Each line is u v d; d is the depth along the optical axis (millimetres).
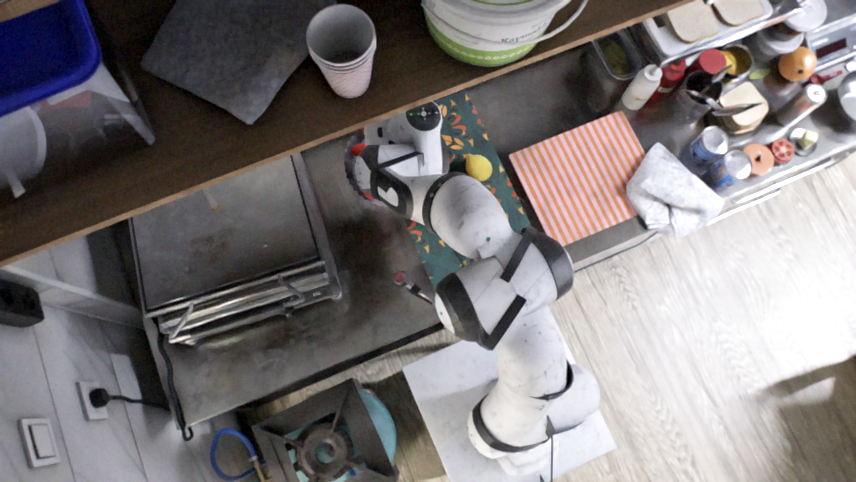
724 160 1623
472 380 1521
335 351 1569
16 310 1111
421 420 2356
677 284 2492
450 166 1688
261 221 1383
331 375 2202
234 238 1370
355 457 1861
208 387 1544
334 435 1844
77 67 643
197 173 869
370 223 1651
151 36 920
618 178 1684
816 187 2597
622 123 1724
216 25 889
